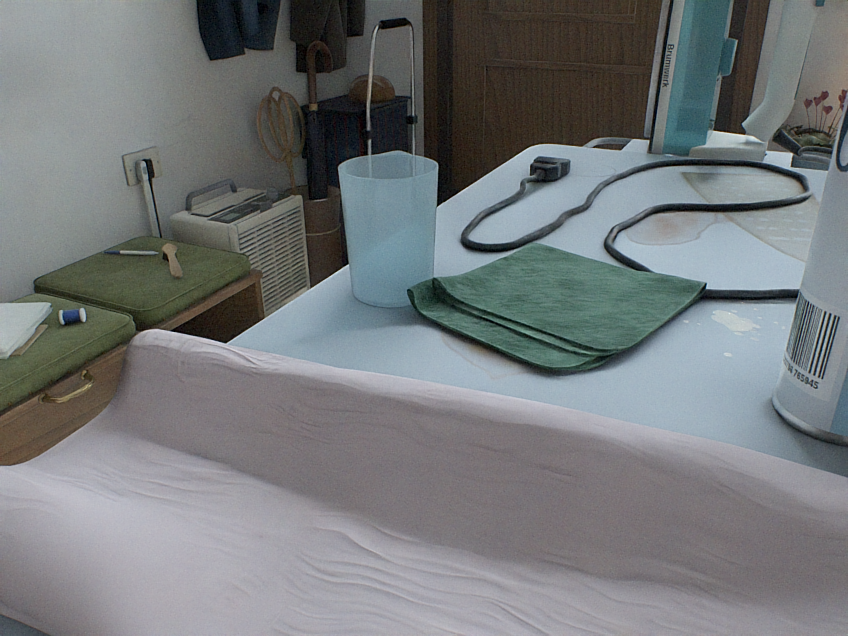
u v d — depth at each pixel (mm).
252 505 288
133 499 288
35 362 1294
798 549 250
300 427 319
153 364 348
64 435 1360
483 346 418
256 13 1947
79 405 1378
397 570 257
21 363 1292
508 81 2388
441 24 2407
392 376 323
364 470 304
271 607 243
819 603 239
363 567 258
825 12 1942
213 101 2082
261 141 2110
